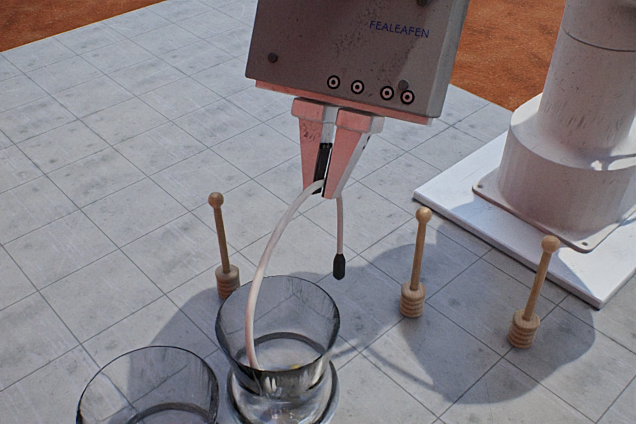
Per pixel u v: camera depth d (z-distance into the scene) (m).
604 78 0.502
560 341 0.503
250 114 0.764
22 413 0.456
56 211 0.628
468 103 0.781
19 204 0.636
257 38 0.382
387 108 0.361
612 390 0.469
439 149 0.706
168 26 0.956
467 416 0.453
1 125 0.748
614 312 0.526
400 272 0.562
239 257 0.577
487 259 0.574
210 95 0.799
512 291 0.544
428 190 0.633
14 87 0.817
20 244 0.592
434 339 0.505
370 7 0.355
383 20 0.354
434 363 0.488
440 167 0.681
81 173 0.675
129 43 0.913
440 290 0.545
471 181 0.644
